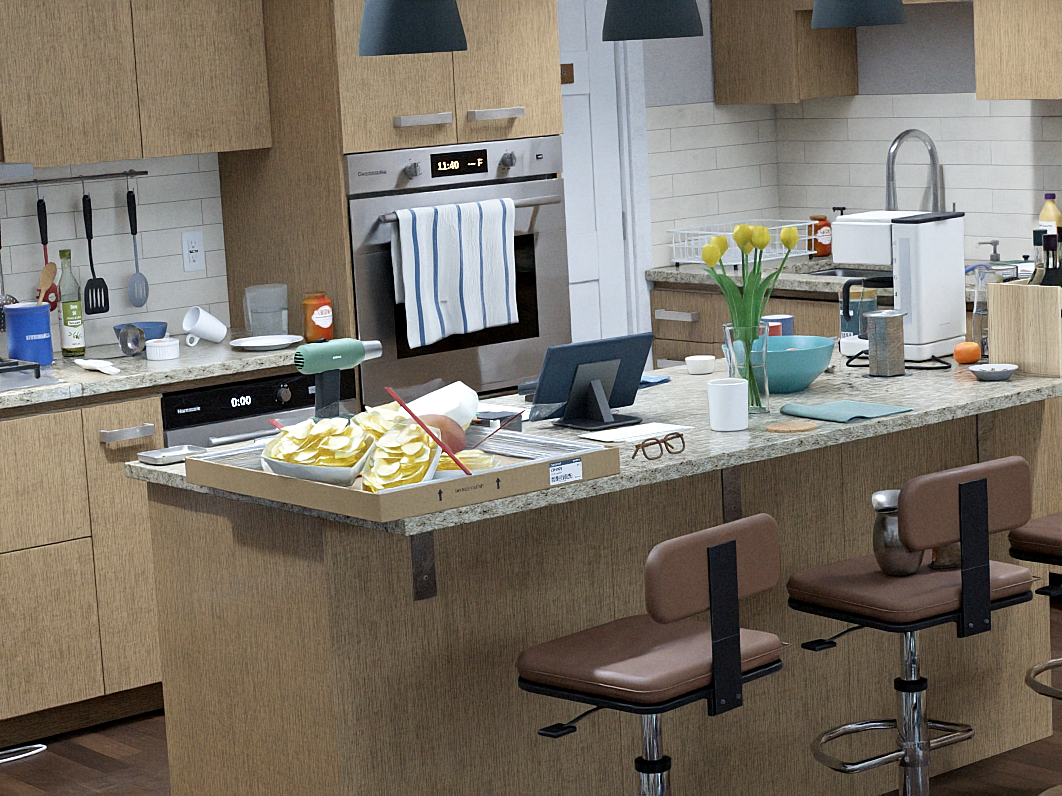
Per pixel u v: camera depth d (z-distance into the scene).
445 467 4.354
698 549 4.115
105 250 6.846
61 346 6.641
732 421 4.847
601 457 4.435
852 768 4.681
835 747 5.326
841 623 5.305
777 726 5.205
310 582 4.467
